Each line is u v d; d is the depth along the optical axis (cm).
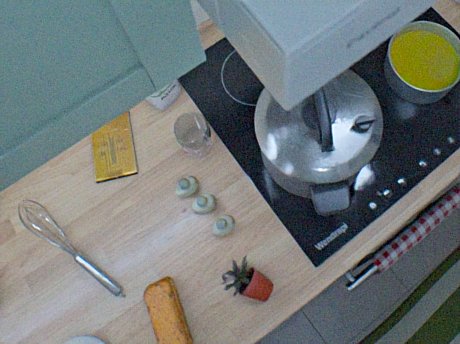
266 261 100.1
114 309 95.8
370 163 109.0
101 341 91.2
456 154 109.9
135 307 96.0
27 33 42.7
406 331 167.5
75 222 104.6
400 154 109.8
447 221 186.4
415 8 48.4
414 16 50.1
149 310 89.9
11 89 46.4
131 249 101.7
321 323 170.3
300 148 91.9
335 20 37.8
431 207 123.0
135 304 96.3
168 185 108.4
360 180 107.2
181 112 116.7
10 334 93.1
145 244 102.2
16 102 48.2
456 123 112.8
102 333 93.5
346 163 90.8
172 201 106.6
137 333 93.5
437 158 109.0
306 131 93.1
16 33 41.8
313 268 99.2
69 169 110.4
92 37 48.6
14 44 42.6
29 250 101.6
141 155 111.8
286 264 99.7
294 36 37.1
